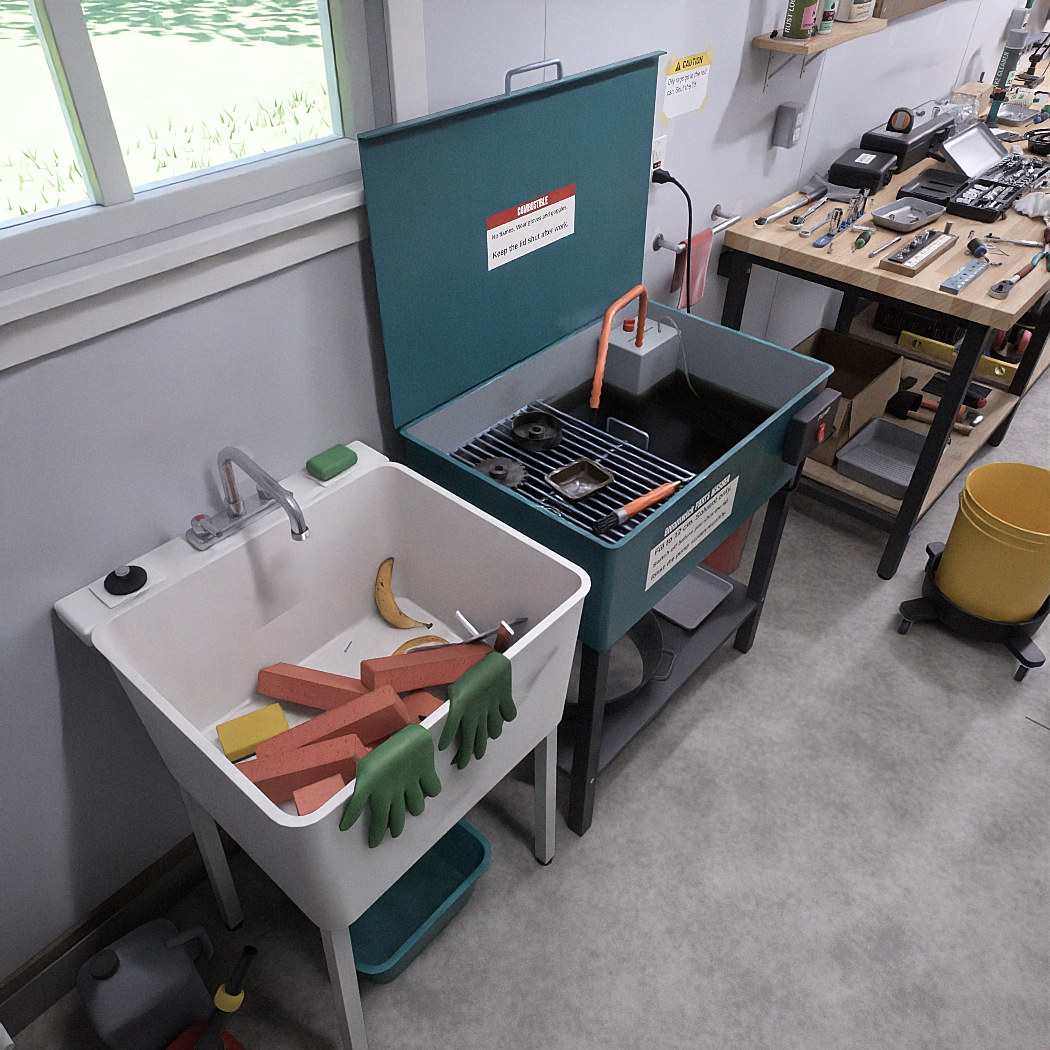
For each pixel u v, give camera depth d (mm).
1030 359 2959
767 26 2144
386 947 1763
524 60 1571
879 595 2576
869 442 2800
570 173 1722
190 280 1243
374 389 1639
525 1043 1635
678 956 1761
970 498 2231
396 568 1722
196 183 1252
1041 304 2424
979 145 2819
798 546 2741
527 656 1291
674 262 2294
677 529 1567
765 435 1711
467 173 1511
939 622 2494
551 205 1716
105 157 1144
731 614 2226
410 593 1747
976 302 2052
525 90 1522
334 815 1067
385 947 1763
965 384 2184
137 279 1159
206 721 1505
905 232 2384
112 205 1179
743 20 2052
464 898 1792
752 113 2269
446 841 1877
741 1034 1654
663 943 1781
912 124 2735
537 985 1714
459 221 1543
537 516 1484
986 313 2046
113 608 1297
